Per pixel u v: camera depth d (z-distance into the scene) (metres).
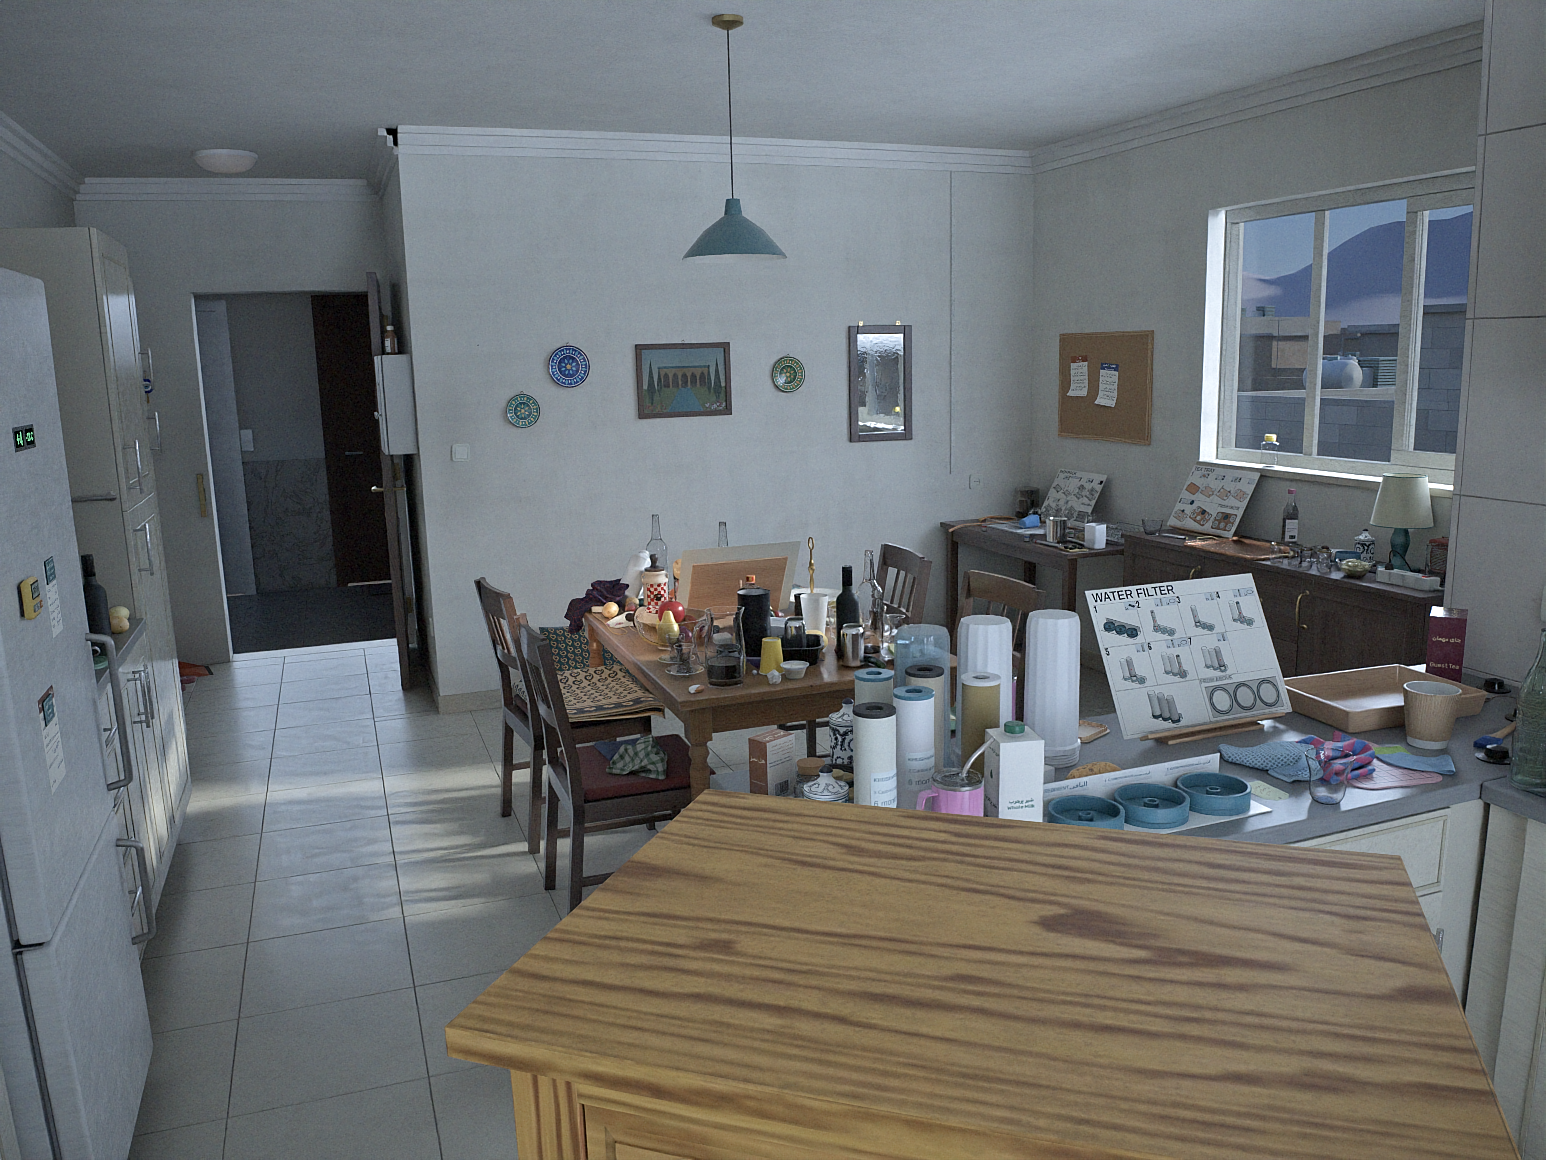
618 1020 0.667
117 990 2.406
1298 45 4.054
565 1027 0.660
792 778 2.064
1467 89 3.871
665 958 0.736
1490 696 2.519
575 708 4.099
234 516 8.804
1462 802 2.024
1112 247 5.756
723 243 3.643
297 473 8.831
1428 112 4.024
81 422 3.533
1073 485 6.129
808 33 3.841
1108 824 1.822
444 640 5.653
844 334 6.100
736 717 3.319
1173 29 3.847
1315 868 0.835
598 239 5.574
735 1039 0.645
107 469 3.581
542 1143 0.689
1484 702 2.468
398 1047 2.899
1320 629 4.209
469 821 4.351
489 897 3.724
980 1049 0.629
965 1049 0.630
